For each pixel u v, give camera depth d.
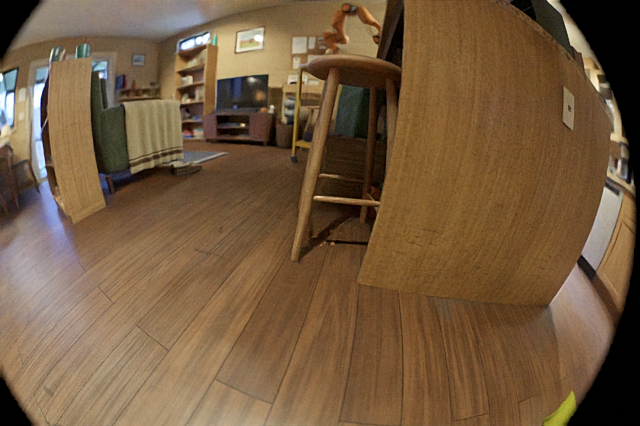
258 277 0.573
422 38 0.259
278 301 0.501
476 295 0.468
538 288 0.363
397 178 0.416
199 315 0.427
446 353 0.342
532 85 0.180
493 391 0.201
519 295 0.406
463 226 0.406
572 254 0.250
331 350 0.382
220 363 0.329
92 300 0.357
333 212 1.003
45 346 0.145
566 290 0.366
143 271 0.516
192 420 0.205
